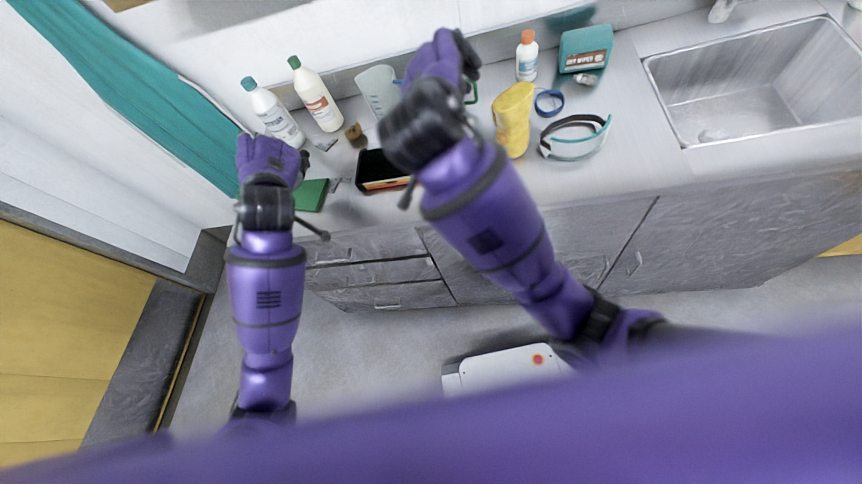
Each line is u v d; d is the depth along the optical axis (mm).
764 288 1354
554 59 976
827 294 1298
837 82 790
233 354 1854
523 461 55
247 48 1029
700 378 58
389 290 1349
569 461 53
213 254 2108
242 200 522
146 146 1415
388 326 1692
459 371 1239
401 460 60
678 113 993
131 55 1008
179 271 1880
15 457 1272
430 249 1010
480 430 60
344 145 1044
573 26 946
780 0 857
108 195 1589
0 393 1252
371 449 63
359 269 1154
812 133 684
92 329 1528
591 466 52
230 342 1896
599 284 1272
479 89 1001
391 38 996
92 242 1507
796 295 1319
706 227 881
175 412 1783
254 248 549
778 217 837
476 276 1205
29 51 1060
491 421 62
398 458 61
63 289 1448
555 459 54
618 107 837
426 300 1464
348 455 64
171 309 1874
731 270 1138
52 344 1400
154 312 1785
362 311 1632
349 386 1602
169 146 1335
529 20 931
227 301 2041
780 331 66
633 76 870
